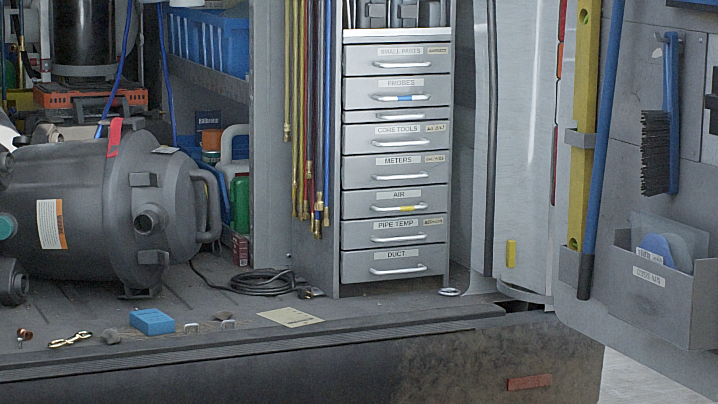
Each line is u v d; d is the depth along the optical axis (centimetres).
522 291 307.6
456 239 356.8
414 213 324.4
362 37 312.1
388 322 306.1
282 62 340.3
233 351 288.2
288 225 349.1
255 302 319.5
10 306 313.3
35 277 319.0
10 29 420.7
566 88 293.3
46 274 316.3
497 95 311.5
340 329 301.6
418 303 320.7
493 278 330.0
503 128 315.2
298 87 333.9
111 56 409.7
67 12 402.2
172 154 311.1
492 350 308.6
